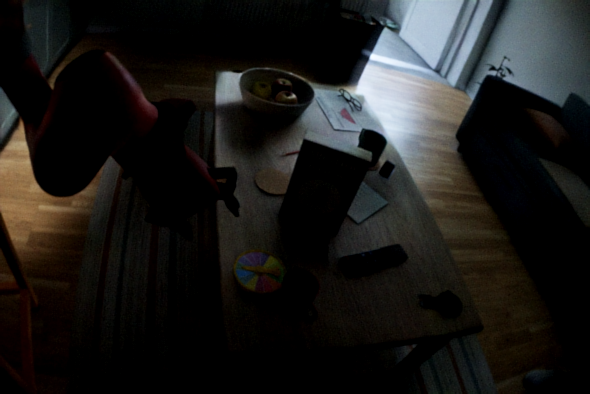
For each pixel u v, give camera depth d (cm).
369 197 107.6
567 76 227.9
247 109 125.7
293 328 73.3
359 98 154.2
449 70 359.2
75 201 137.0
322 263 87.2
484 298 156.8
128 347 103.4
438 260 97.5
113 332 105.2
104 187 146.0
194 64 242.6
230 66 251.6
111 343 102.3
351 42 255.2
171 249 134.6
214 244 141.7
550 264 161.9
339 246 92.3
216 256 138.0
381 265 89.7
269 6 263.8
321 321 76.0
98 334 102.8
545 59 248.9
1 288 87.6
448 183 216.2
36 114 42.5
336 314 78.1
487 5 293.0
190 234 64.3
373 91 280.7
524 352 138.3
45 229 123.1
